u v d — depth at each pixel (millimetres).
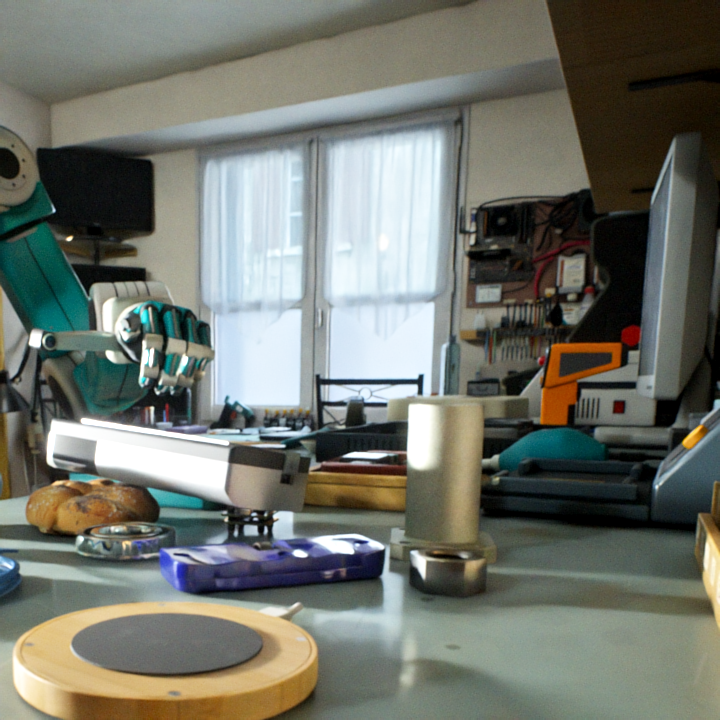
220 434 3624
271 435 3265
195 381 4006
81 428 522
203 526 534
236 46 3229
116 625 279
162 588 374
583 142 1237
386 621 322
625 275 1959
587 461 677
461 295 3375
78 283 790
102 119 3707
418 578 369
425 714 232
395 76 3059
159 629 275
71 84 3589
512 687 252
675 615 329
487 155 3250
